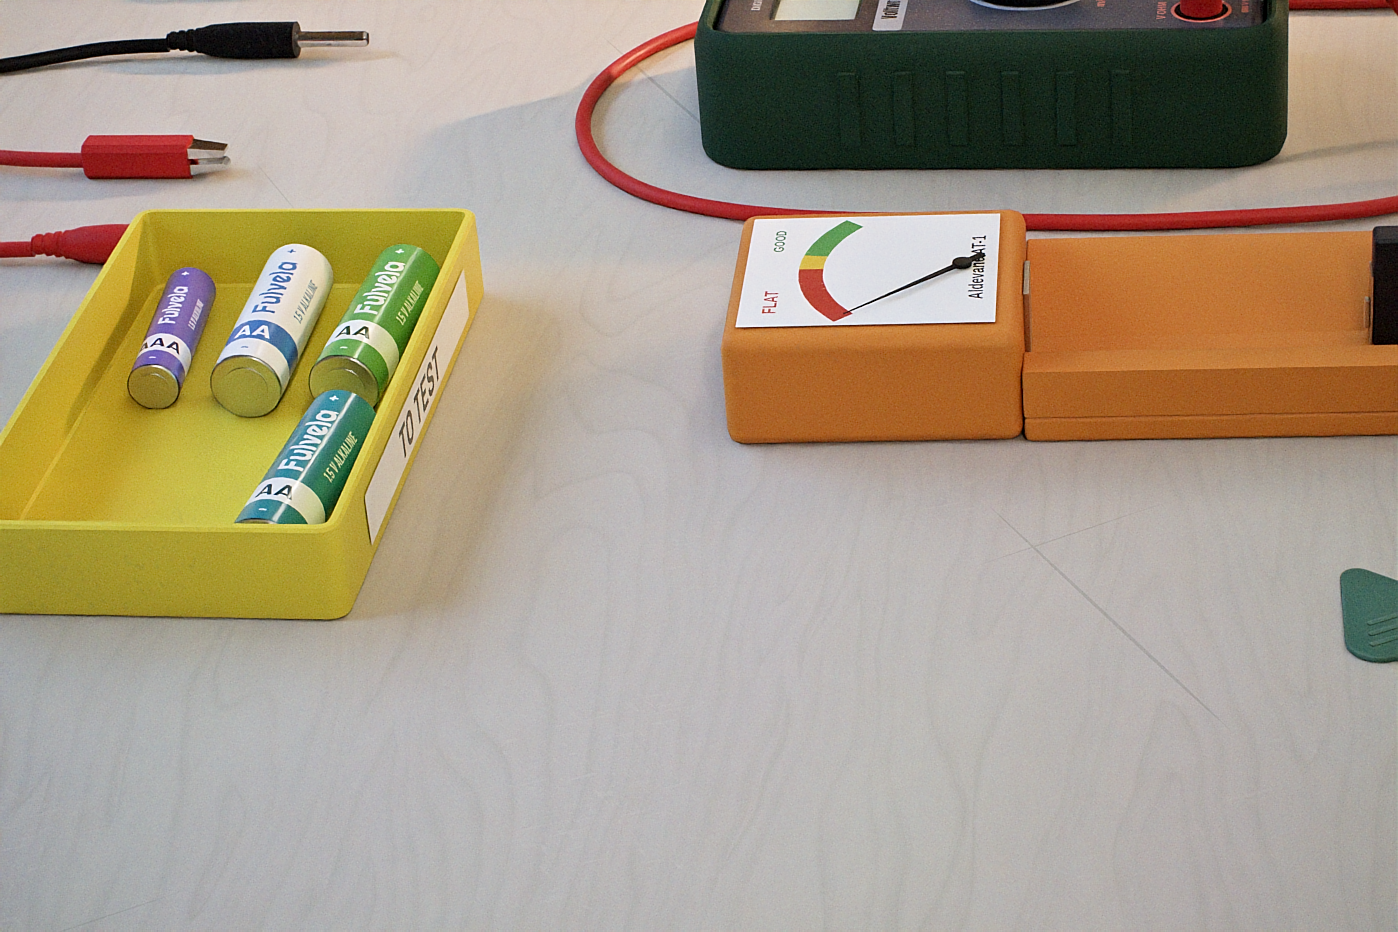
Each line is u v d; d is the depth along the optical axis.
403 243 0.761
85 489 0.702
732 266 0.768
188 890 0.589
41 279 0.787
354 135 0.840
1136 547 0.658
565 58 0.869
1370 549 0.651
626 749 0.615
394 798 0.607
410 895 0.583
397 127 0.842
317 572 0.651
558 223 0.792
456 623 0.653
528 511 0.686
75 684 0.645
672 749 0.614
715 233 0.782
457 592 0.662
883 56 0.787
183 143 0.822
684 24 0.882
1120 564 0.654
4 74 0.887
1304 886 0.567
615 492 0.689
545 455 0.704
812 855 0.584
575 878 0.584
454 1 0.905
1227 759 0.599
